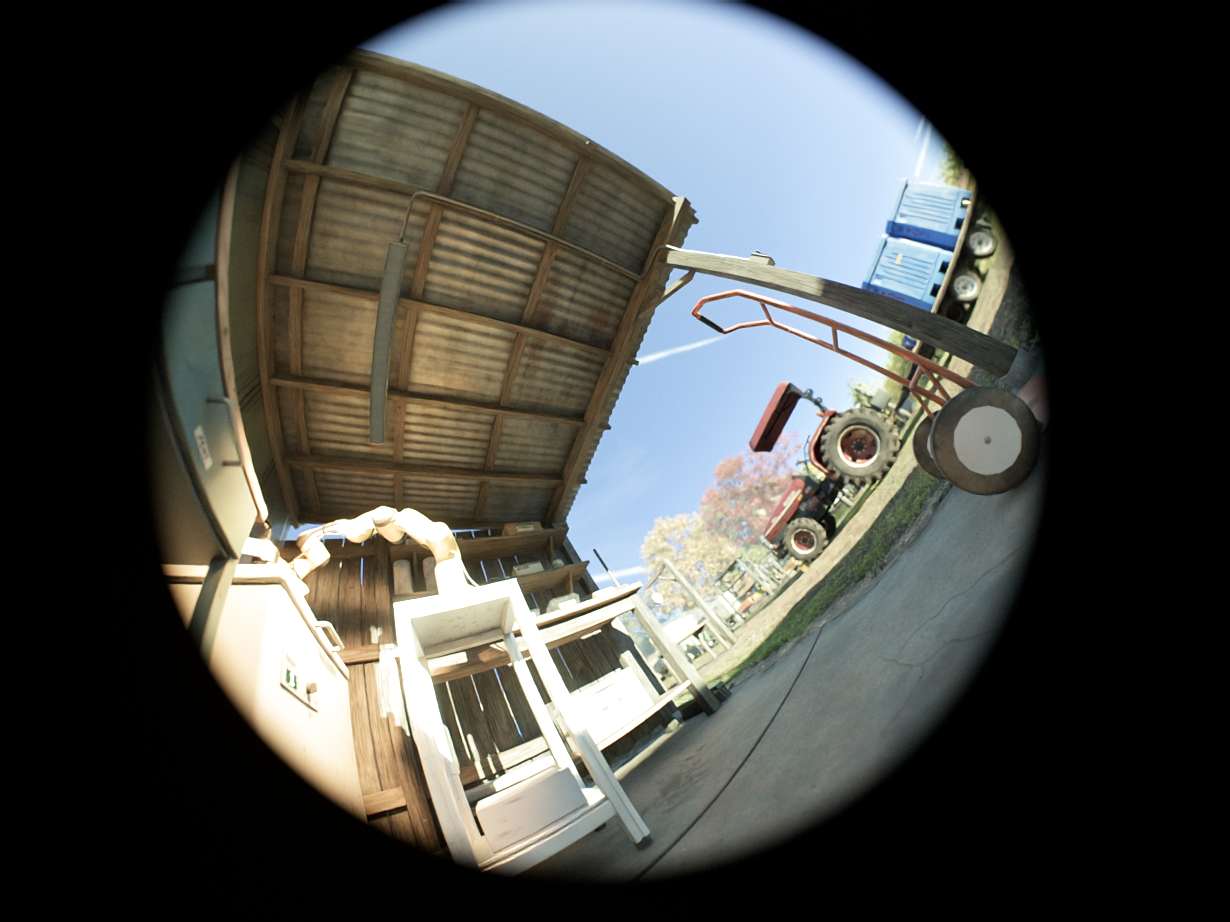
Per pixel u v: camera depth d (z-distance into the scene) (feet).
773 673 3.111
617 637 5.599
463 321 5.279
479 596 2.538
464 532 7.251
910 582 1.749
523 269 5.250
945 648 0.790
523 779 2.158
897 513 3.787
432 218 3.943
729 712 2.923
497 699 3.986
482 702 3.839
